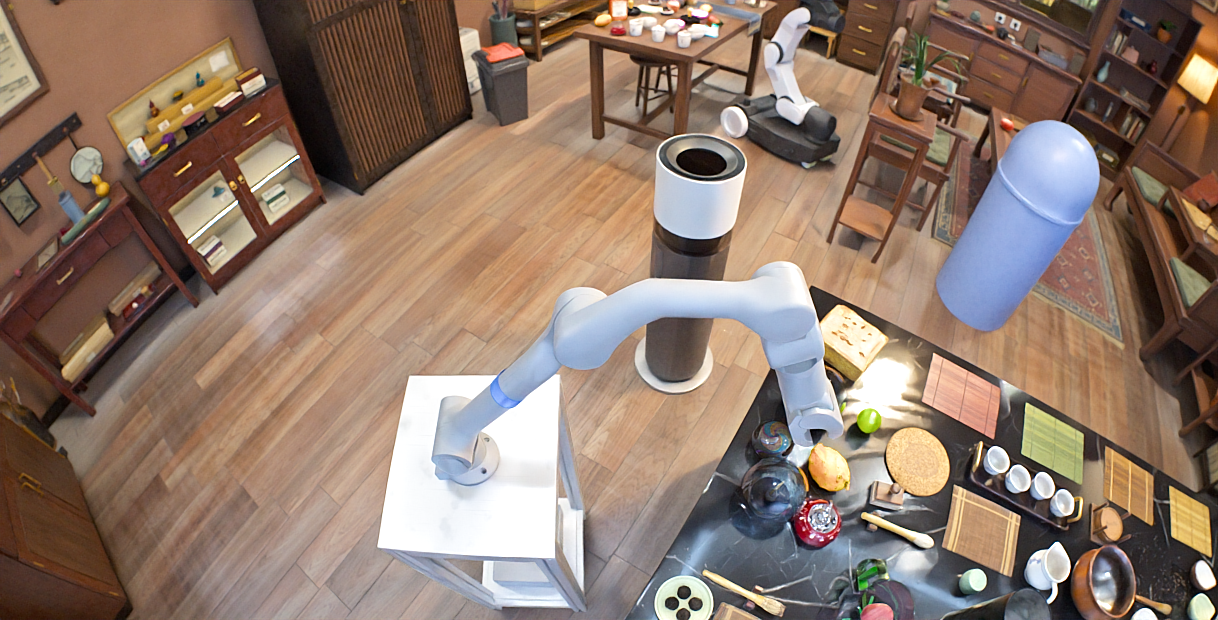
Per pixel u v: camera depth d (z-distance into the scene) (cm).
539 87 355.7
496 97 298.4
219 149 194.1
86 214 147.4
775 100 309.3
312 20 189.2
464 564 152.9
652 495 169.9
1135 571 66.8
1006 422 92.7
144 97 166.9
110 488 152.7
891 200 276.4
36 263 132.9
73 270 147.0
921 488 84.1
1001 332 214.4
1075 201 147.5
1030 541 75.5
